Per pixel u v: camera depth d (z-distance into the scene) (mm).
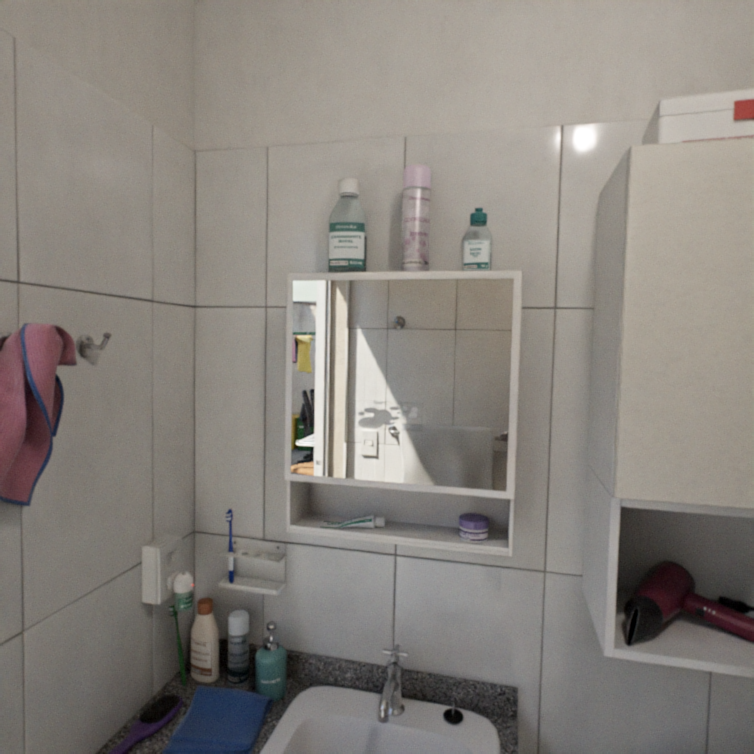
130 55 1088
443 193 1172
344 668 1259
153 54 1157
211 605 1274
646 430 839
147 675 1196
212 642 1260
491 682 1197
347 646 1275
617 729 1139
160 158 1181
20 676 875
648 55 1072
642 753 1129
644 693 1123
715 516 1060
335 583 1275
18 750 876
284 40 1250
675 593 960
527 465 1157
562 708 1164
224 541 1340
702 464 822
